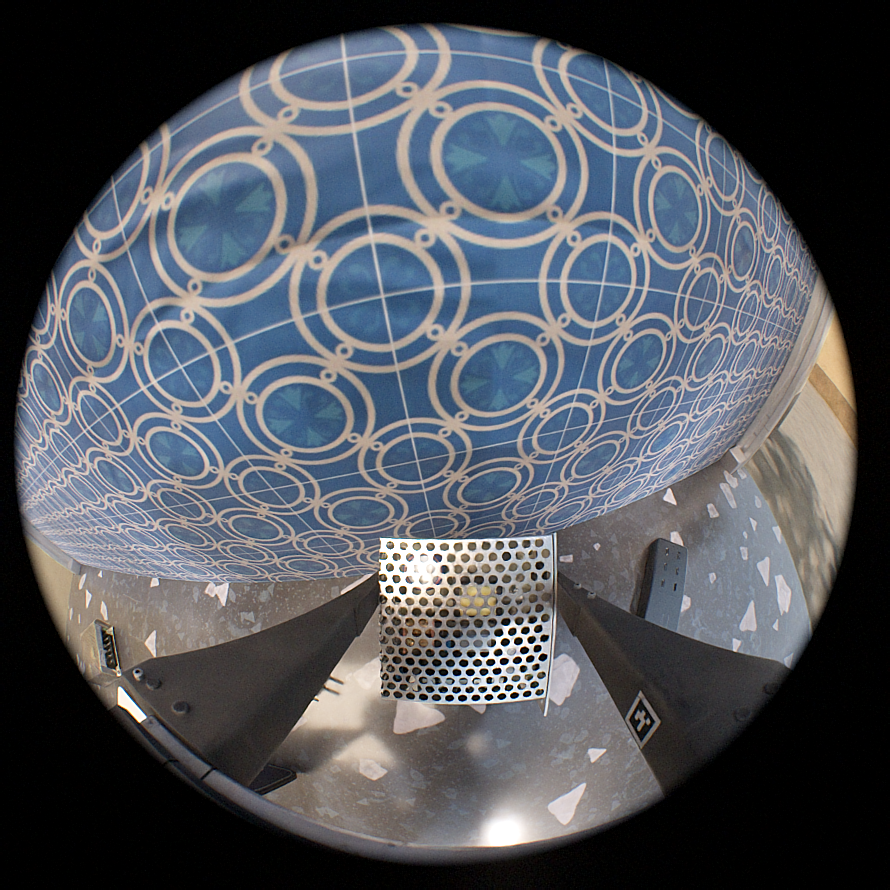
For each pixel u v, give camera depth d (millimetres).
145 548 142
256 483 108
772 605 102
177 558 160
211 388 70
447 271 62
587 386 102
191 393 68
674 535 202
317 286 58
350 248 53
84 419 52
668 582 162
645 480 200
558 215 52
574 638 165
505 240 57
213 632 172
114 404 57
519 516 183
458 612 121
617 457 154
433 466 122
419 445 110
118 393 55
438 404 96
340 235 50
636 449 153
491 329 78
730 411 154
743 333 88
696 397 125
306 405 85
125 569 183
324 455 104
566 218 53
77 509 86
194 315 52
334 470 111
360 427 97
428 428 104
